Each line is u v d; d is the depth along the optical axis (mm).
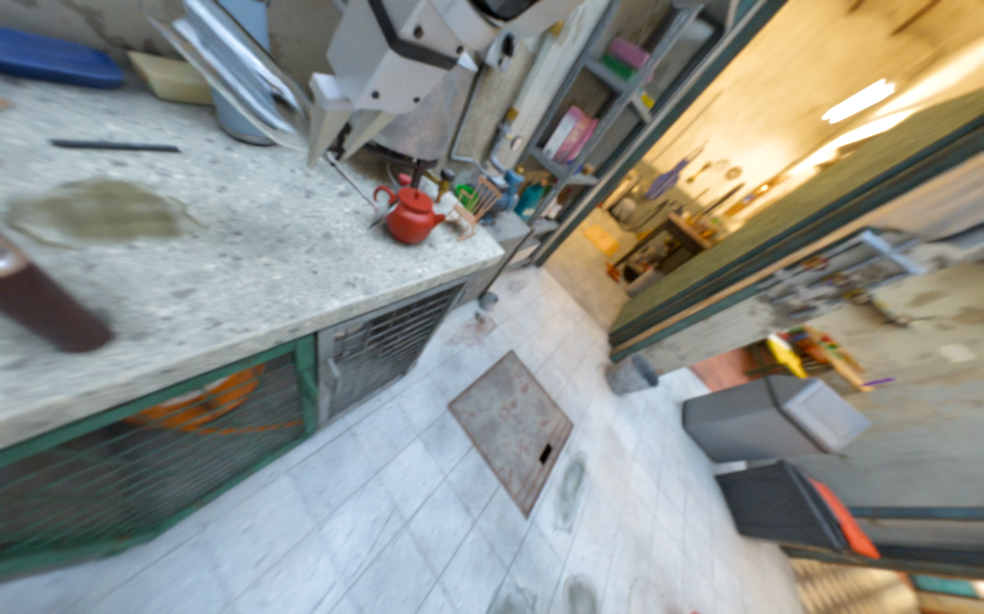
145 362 220
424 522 889
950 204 825
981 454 1310
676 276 2283
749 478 1623
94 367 204
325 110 183
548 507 1121
